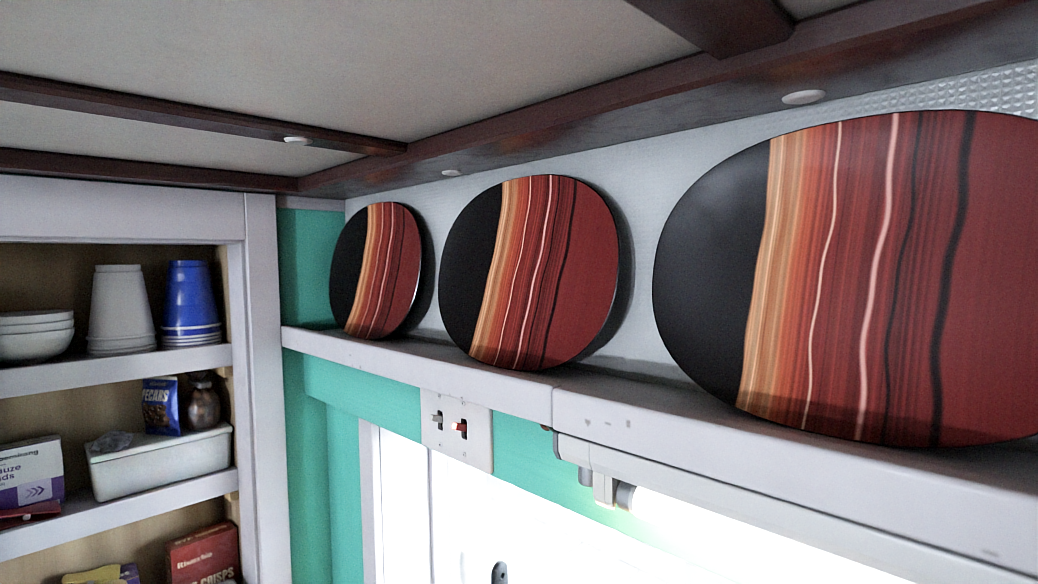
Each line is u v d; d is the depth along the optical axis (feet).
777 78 1.100
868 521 0.886
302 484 3.025
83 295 2.774
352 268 2.987
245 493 2.911
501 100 1.484
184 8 0.924
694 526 1.147
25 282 2.611
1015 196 1.013
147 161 2.287
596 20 0.993
